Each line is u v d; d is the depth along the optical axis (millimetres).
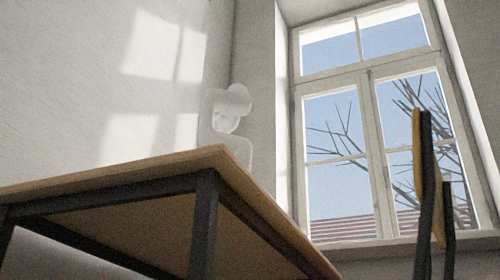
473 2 2400
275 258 1379
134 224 1136
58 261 1269
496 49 2193
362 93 2758
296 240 1204
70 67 1466
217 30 2863
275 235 1120
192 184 825
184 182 836
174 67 2186
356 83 2819
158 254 1391
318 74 2999
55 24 1436
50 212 966
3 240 990
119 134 1656
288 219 1081
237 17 3236
